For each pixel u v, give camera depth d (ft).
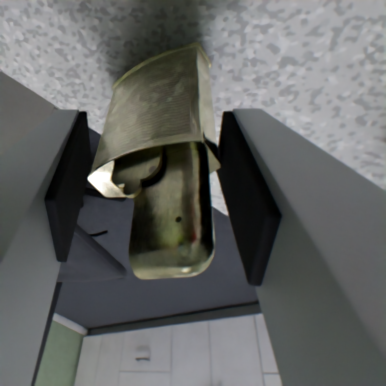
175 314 8.169
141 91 0.311
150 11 0.314
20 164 0.189
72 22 0.345
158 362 7.663
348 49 0.289
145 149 0.240
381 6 0.261
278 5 0.281
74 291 9.019
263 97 0.343
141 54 0.348
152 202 0.213
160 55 0.338
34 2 0.341
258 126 0.201
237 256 5.650
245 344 6.158
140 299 8.127
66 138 0.220
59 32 0.357
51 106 1.999
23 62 0.399
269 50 0.309
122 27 0.333
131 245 0.200
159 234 0.192
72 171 0.210
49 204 0.173
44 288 0.175
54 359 10.121
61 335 10.620
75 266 4.089
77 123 0.241
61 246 0.189
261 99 0.346
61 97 0.422
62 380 9.911
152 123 0.262
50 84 0.412
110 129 0.308
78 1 0.327
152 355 7.929
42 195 0.170
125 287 7.876
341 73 0.305
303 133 0.360
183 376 6.908
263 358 5.757
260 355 5.826
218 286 6.570
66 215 0.195
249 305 6.736
